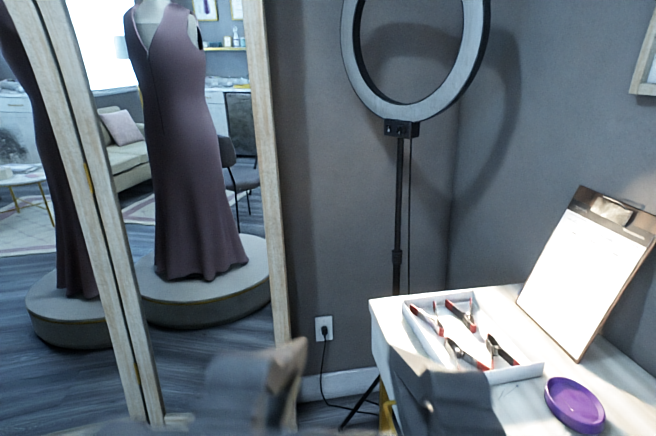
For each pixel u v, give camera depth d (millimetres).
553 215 1100
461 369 155
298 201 1589
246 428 131
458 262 1682
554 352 921
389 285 1792
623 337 921
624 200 884
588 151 967
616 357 908
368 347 1890
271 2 1342
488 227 1427
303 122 1488
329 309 1784
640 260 820
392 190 1638
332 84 1459
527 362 890
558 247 1003
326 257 1694
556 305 966
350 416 1724
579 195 988
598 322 863
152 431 128
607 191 924
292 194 1575
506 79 1258
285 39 1385
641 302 869
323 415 1852
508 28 1232
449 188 1676
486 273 1468
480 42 1025
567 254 974
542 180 1131
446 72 1512
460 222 1632
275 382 163
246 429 131
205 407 138
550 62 1068
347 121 1513
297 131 1495
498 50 1289
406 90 1510
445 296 1073
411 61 1477
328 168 1562
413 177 1633
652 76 798
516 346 931
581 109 978
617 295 843
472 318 999
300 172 1550
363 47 1434
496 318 995
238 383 148
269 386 155
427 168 1630
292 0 1350
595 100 938
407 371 183
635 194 858
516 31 1196
